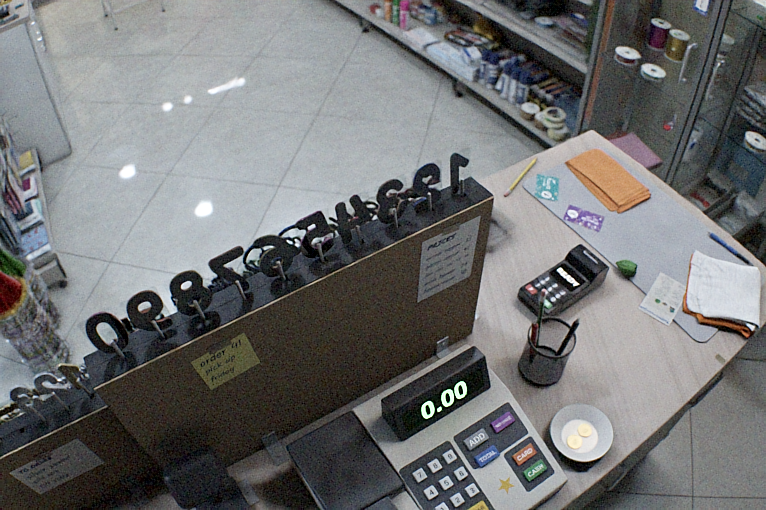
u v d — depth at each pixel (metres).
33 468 0.676
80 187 2.731
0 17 2.295
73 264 2.374
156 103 3.228
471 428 0.836
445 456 0.807
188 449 0.785
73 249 2.436
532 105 2.754
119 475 0.804
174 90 3.317
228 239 2.464
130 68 3.559
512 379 0.990
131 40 3.868
